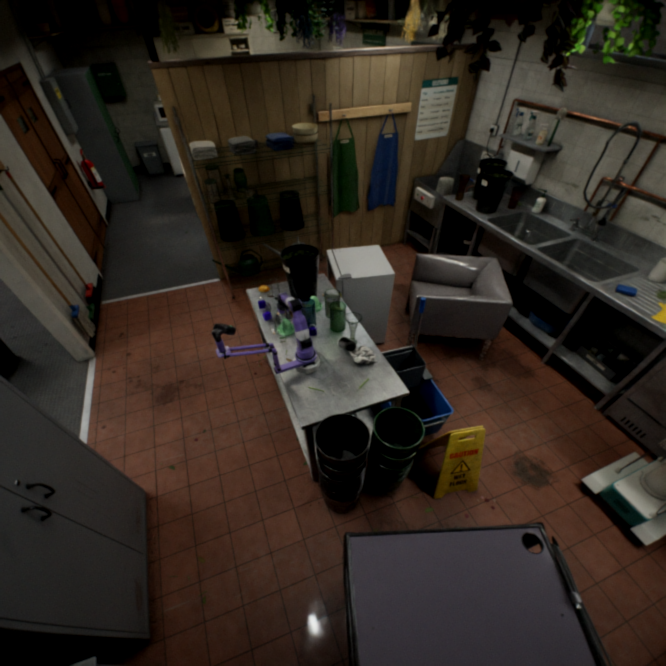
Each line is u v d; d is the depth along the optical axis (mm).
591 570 1940
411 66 3205
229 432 2612
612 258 2710
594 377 2694
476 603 1033
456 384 2903
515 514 2162
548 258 2683
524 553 1124
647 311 2217
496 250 3180
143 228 5084
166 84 2703
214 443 2549
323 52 2897
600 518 2136
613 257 2701
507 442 2514
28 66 3885
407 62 3170
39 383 2995
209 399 2837
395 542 1153
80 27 5082
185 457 2474
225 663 1691
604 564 1959
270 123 3135
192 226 5110
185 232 4972
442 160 4005
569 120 2822
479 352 3166
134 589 1758
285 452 2486
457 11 1197
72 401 2850
